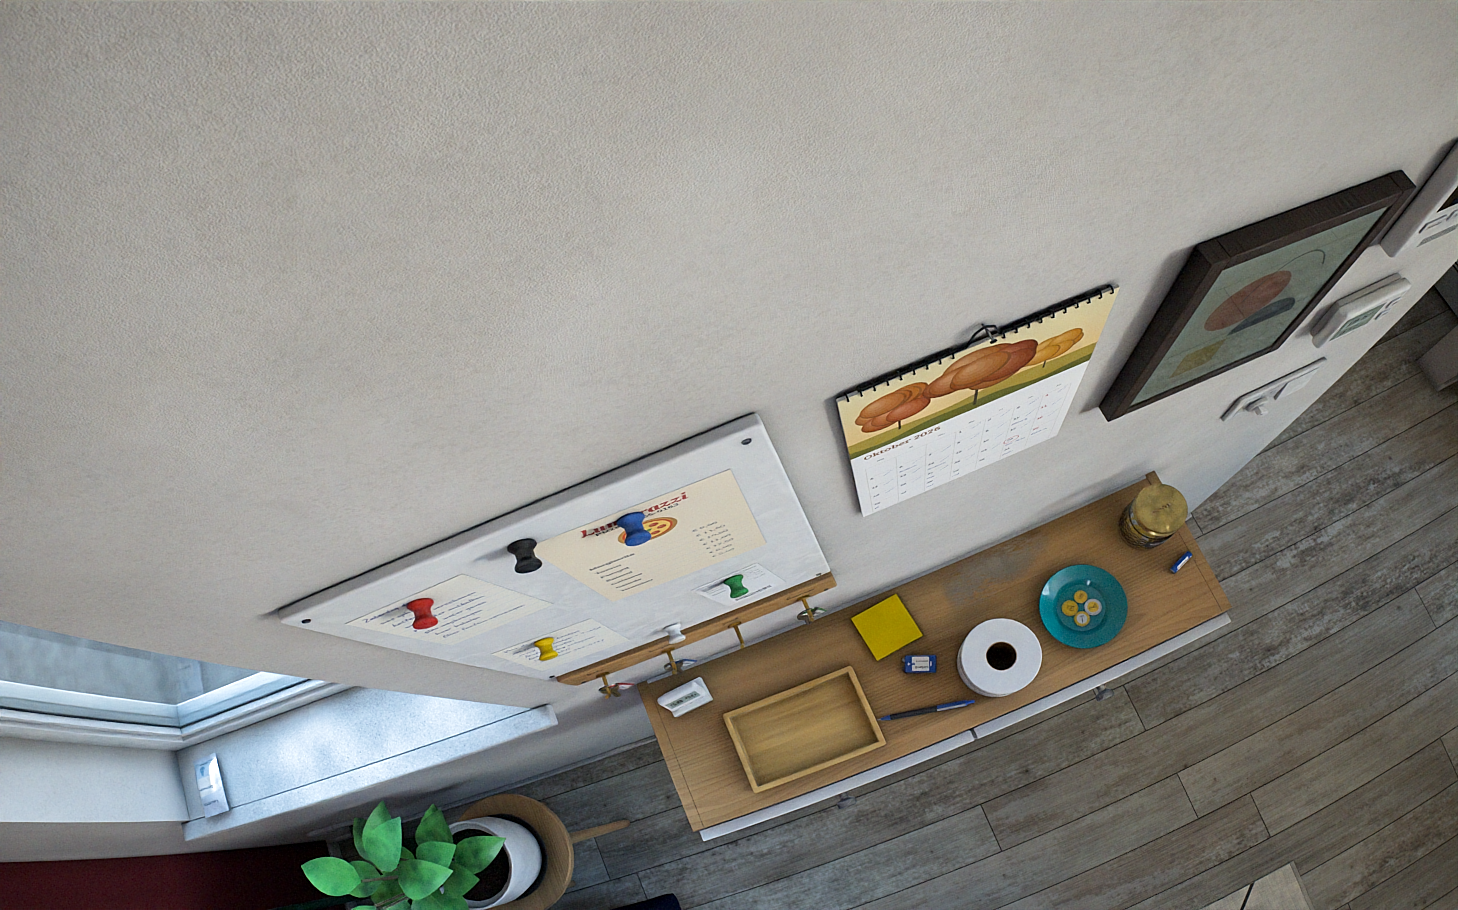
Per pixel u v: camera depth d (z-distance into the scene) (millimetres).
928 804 1891
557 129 273
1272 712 1793
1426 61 403
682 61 264
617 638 902
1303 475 1978
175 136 214
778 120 306
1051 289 522
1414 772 1652
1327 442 1992
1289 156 462
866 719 1186
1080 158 395
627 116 279
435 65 231
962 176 378
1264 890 1641
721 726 1225
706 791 1194
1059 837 1800
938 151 355
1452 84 439
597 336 396
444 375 379
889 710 1188
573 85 258
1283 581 1898
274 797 1197
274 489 410
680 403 488
